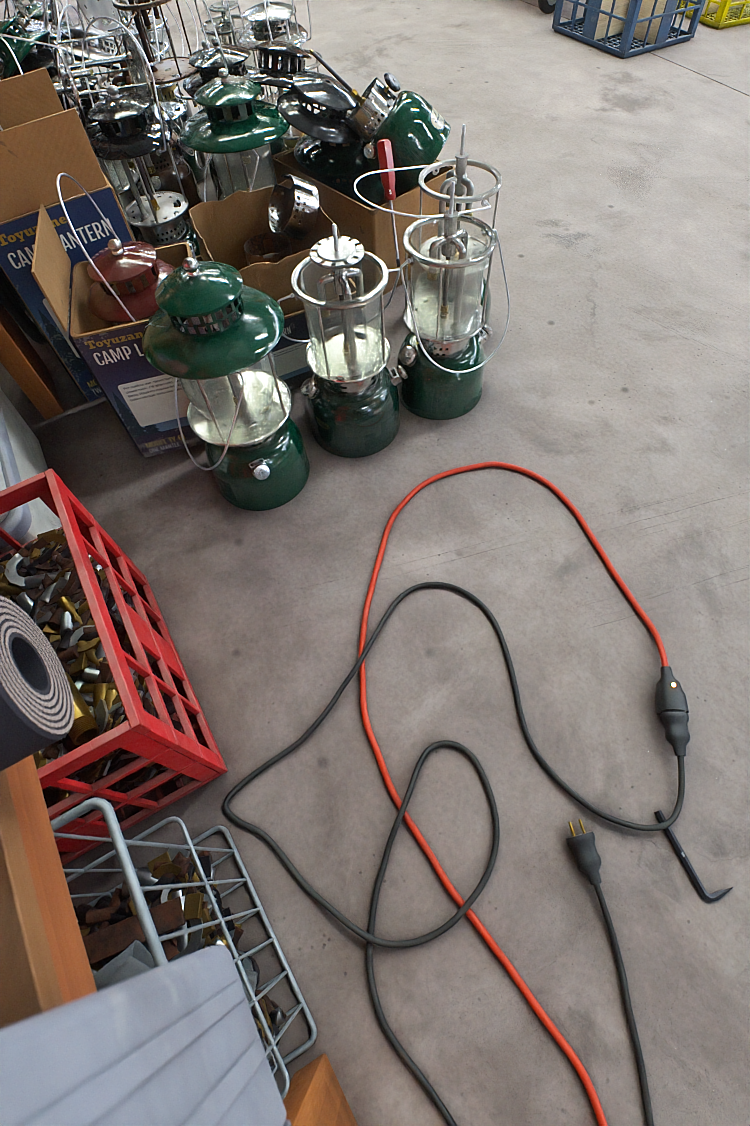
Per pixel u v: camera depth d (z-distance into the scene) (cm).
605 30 183.1
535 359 103.5
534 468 90.5
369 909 60.6
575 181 136.0
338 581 81.5
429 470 91.2
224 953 22.5
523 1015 55.1
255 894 61.3
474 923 58.9
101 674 54.5
